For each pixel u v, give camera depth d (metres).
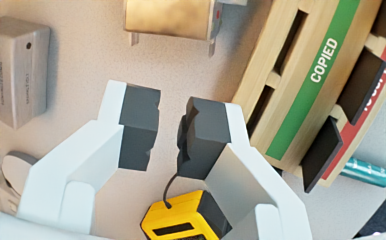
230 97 0.181
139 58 0.186
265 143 0.164
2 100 0.182
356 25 0.121
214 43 0.154
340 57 0.131
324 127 0.150
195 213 0.194
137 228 0.265
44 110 0.226
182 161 0.074
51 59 0.205
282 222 0.054
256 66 0.146
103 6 0.175
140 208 0.249
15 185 0.242
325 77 0.137
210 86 0.181
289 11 0.129
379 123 0.159
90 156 0.053
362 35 0.122
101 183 0.067
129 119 0.064
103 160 0.061
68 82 0.210
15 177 0.240
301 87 0.144
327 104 0.144
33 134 0.250
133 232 0.270
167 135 0.206
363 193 0.184
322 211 0.200
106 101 0.065
